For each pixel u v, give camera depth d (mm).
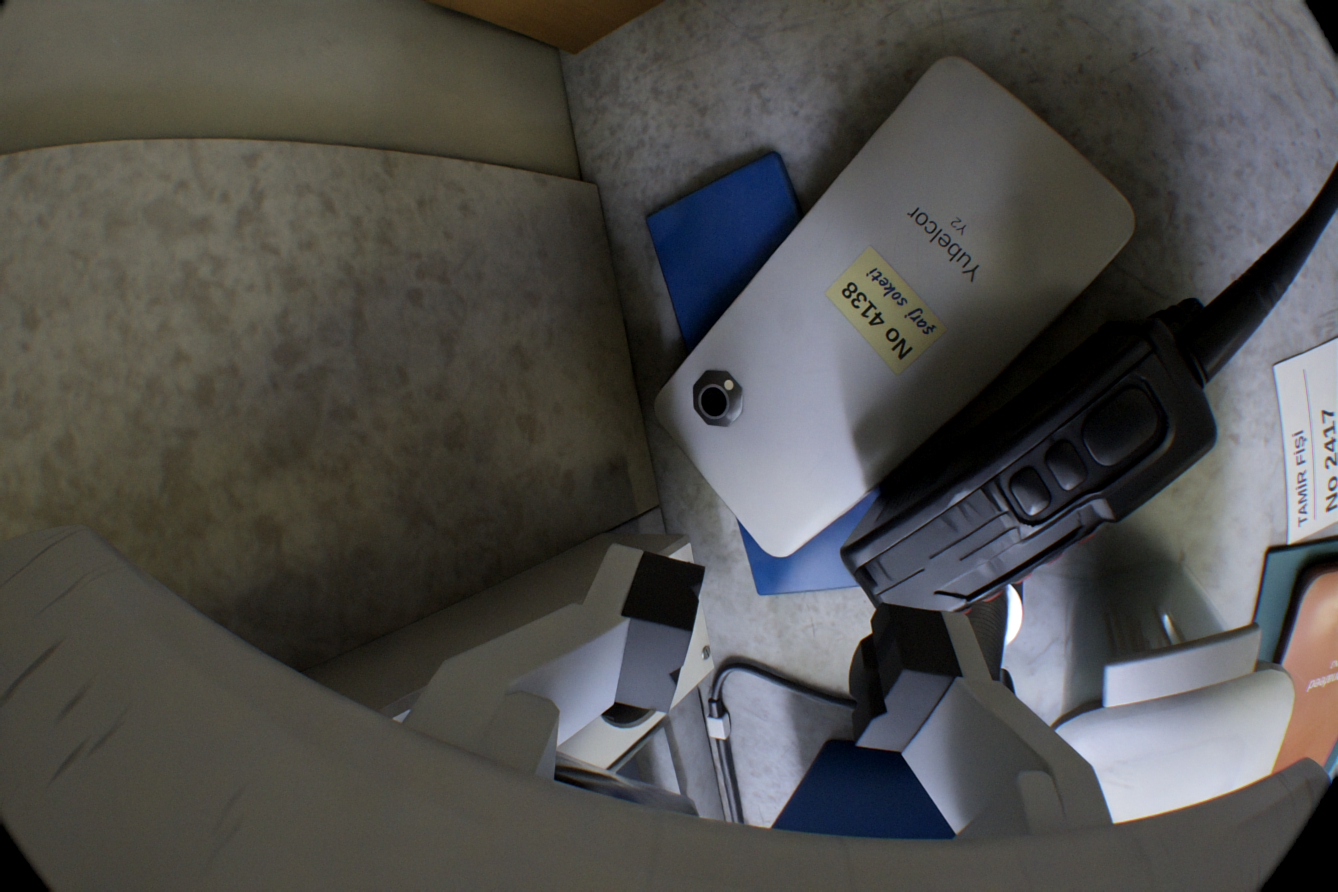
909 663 65
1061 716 81
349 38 144
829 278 164
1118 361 89
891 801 155
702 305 203
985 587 111
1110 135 114
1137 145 110
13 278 59
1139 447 88
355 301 137
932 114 135
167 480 92
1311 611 76
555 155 224
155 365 92
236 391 108
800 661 210
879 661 75
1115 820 70
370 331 140
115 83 81
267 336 116
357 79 148
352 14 144
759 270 178
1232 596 106
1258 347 96
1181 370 80
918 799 151
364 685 103
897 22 145
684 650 68
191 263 99
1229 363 104
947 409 150
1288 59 56
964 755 58
